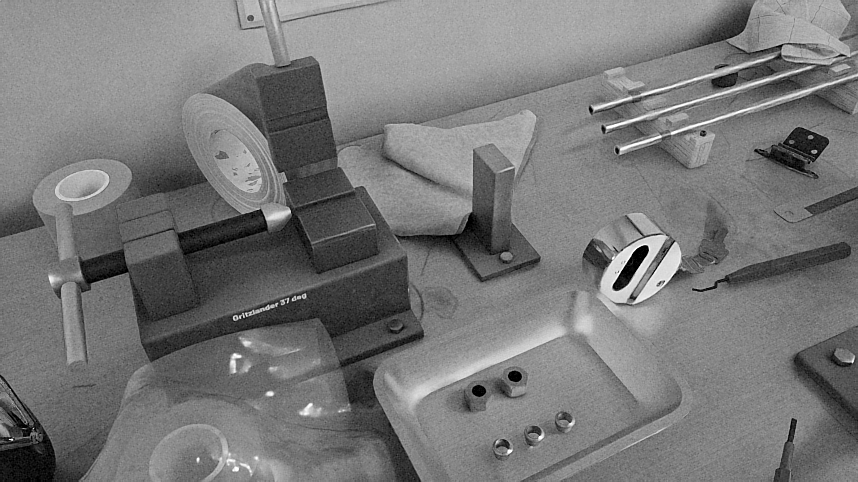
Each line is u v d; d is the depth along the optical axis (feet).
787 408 1.645
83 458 1.604
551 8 2.669
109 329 1.896
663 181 2.307
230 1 2.145
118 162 2.130
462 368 1.737
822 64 2.580
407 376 1.679
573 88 2.770
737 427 1.612
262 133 1.900
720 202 2.217
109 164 2.123
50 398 1.732
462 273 2.015
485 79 2.745
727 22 3.121
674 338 1.812
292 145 1.782
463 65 2.660
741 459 1.551
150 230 1.544
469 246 2.066
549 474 1.433
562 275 1.996
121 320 1.919
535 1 2.618
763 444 1.577
